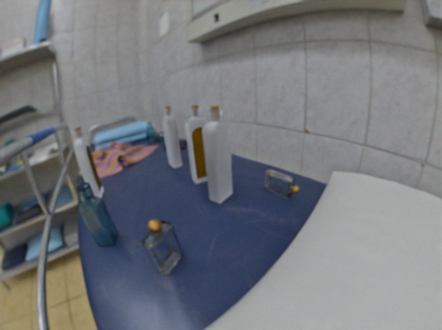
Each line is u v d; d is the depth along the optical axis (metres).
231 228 0.300
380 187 0.202
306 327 0.072
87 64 0.942
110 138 0.832
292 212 0.327
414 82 0.230
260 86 0.597
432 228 0.094
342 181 0.262
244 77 0.634
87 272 0.185
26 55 0.443
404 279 0.067
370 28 0.259
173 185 0.456
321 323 0.071
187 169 0.546
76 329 0.425
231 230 0.295
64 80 0.844
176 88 1.024
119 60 1.126
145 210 0.352
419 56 0.190
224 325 0.099
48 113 0.813
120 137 0.874
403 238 0.103
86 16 0.747
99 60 1.003
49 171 0.919
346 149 0.444
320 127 0.487
